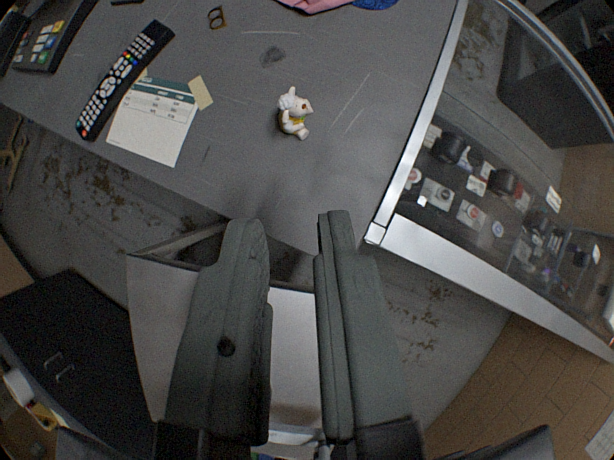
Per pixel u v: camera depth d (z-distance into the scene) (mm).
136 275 423
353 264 68
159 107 261
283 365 446
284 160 272
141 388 838
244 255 74
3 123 1083
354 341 51
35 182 1197
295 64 255
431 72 253
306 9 229
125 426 610
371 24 245
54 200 1220
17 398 333
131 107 260
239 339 54
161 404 474
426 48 248
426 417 1436
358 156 271
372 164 272
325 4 228
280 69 256
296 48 252
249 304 62
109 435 522
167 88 257
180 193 277
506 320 1320
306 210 280
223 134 267
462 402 1320
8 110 1064
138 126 264
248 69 256
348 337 52
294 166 273
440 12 236
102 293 1304
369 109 263
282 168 273
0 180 1181
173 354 448
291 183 275
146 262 419
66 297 985
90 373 717
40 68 209
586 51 353
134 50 226
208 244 1255
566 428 478
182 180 275
